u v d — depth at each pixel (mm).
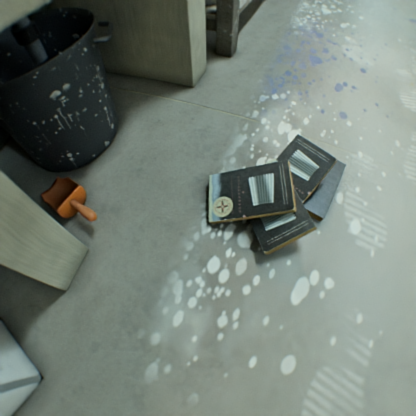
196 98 763
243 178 553
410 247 526
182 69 739
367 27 1063
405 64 904
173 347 450
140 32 663
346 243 539
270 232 510
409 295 473
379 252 525
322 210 556
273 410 387
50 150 550
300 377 414
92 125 575
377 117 731
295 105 747
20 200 322
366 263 515
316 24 1045
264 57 877
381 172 629
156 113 737
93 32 461
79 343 447
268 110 735
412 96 796
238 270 520
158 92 783
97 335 457
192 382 418
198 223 571
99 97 554
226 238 549
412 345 423
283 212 498
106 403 393
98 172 642
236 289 502
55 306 482
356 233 545
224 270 517
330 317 466
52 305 482
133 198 603
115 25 663
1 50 507
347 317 463
